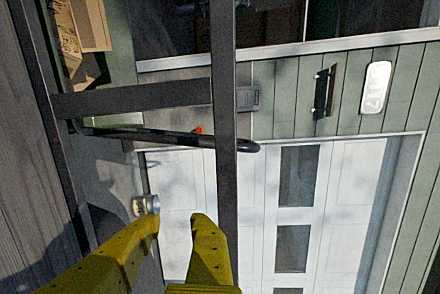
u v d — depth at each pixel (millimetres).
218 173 415
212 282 75
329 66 1659
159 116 1906
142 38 2231
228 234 459
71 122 522
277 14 5070
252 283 2674
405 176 1923
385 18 3280
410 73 1629
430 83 1639
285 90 1746
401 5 2963
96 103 392
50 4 607
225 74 354
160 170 2276
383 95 1684
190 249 2585
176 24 3583
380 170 2068
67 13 636
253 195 2278
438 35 1510
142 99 383
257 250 2505
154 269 739
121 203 1799
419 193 1930
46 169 406
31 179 376
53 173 422
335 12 3782
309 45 1599
